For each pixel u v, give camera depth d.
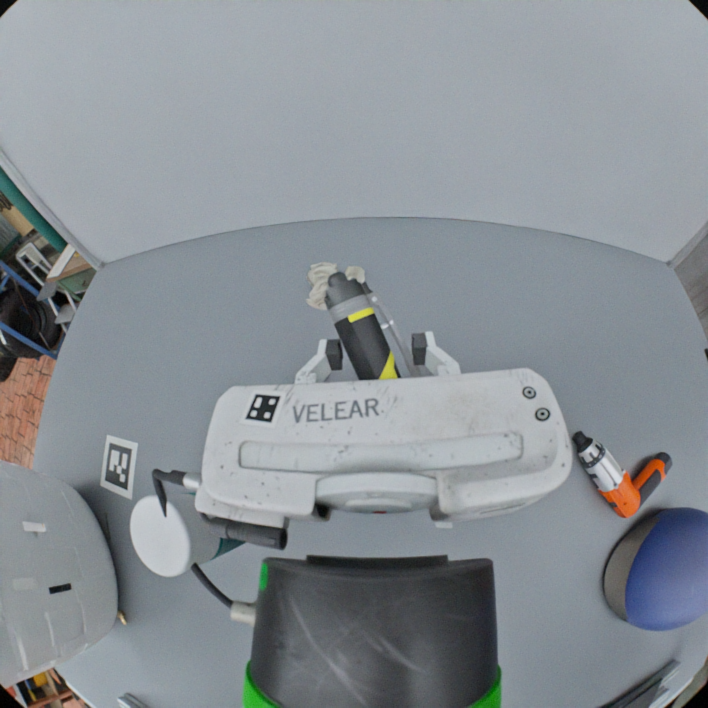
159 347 0.405
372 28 0.175
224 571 0.249
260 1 0.125
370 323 0.174
